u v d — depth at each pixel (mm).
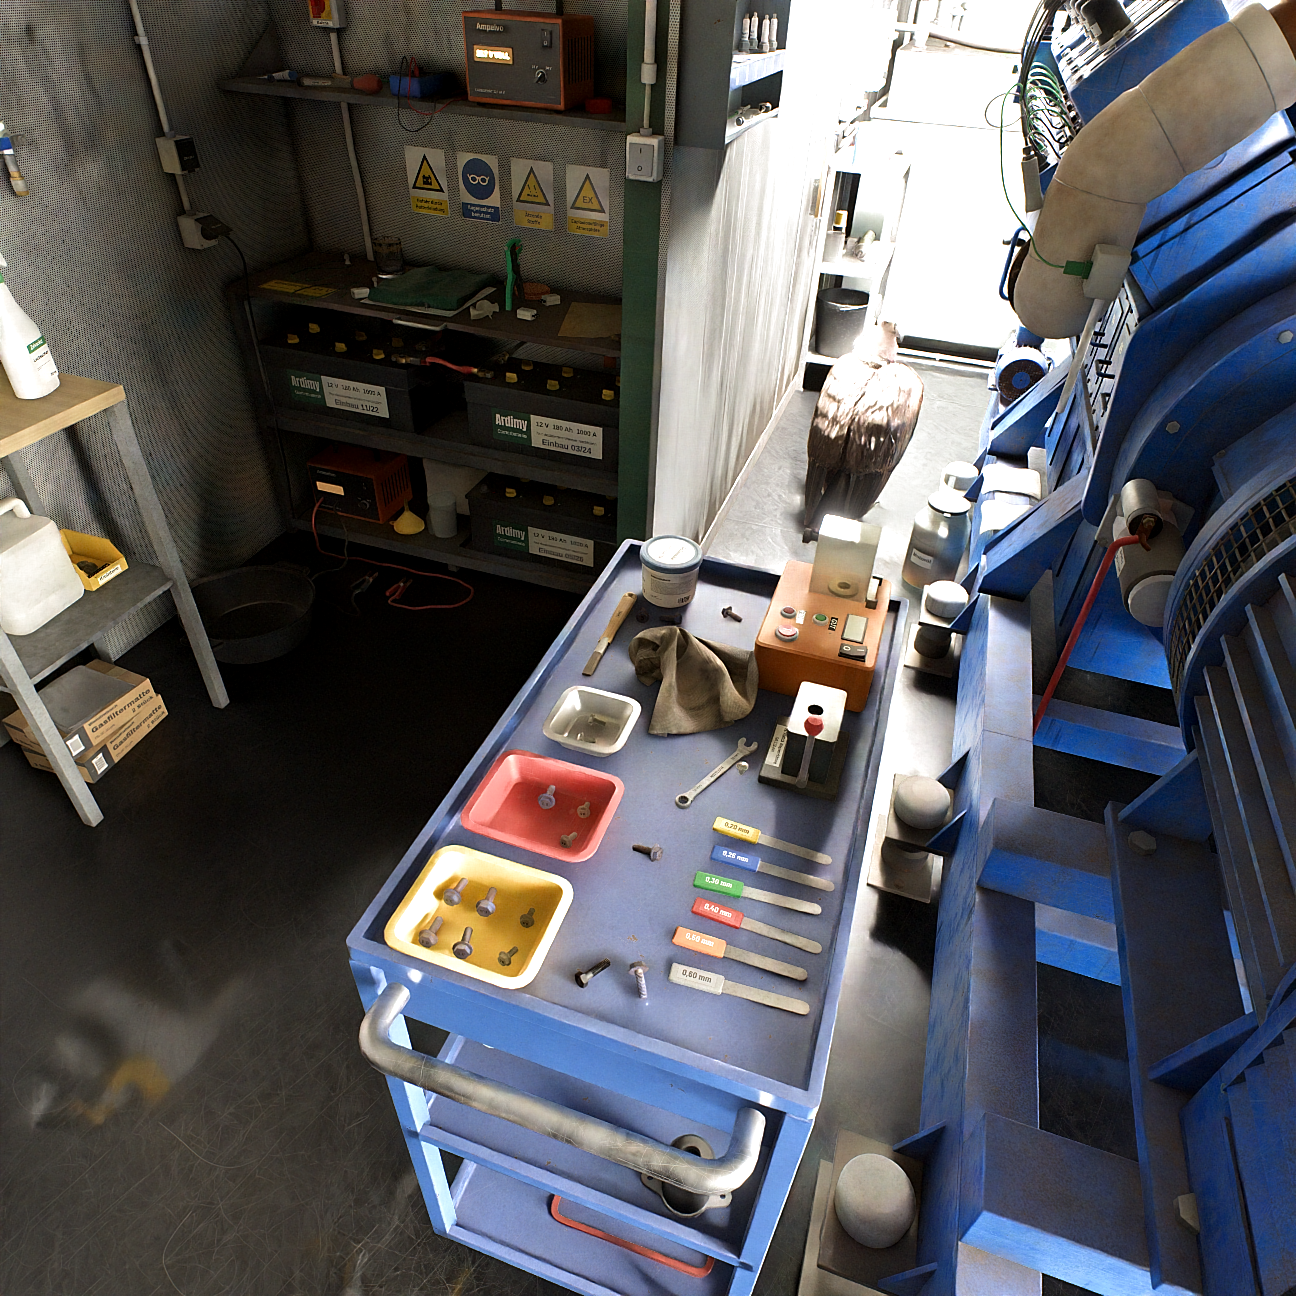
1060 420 3063
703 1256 1245
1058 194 1457
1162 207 1619
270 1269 1352
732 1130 729
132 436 1848
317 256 2763
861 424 2994
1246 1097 917
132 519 2395
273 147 2565
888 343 3078
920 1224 1285
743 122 1864
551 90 2088
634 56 1647
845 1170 1295
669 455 2247
